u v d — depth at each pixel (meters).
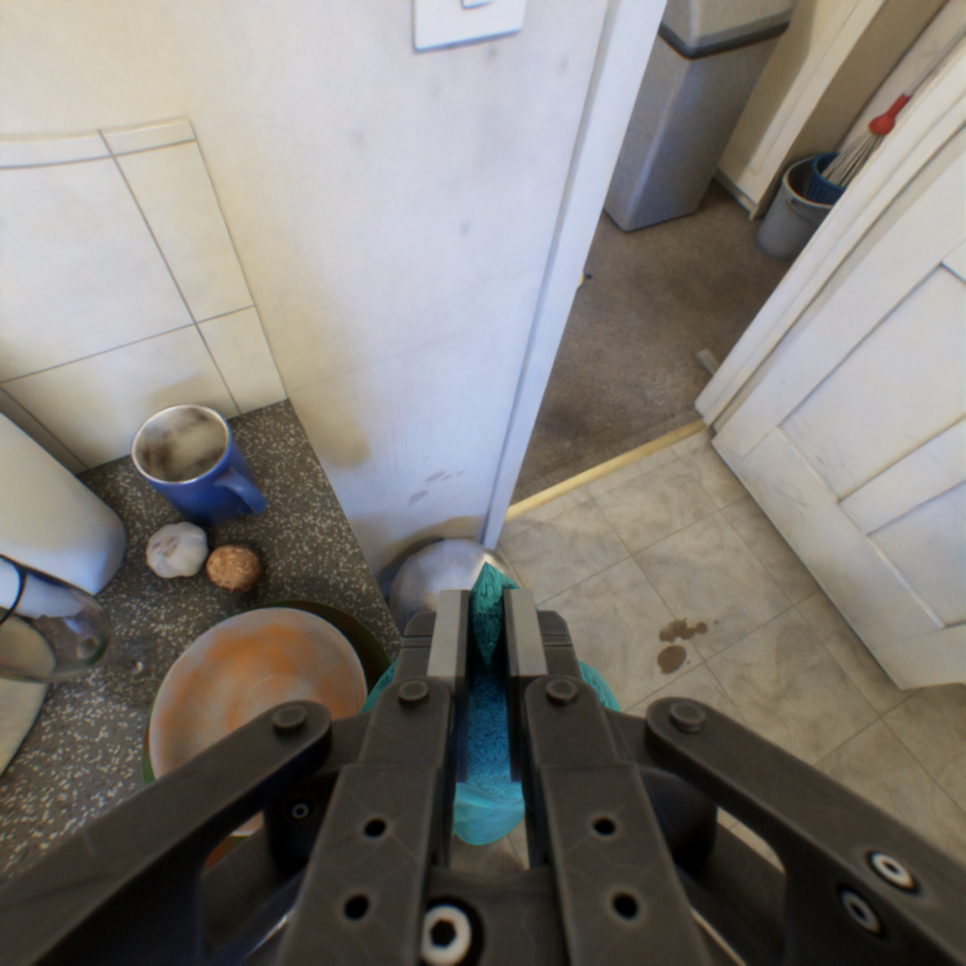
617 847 0.062
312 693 0.482
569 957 0.052
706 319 1.999
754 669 1.446
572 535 1.575
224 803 0.075
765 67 1.979
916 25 1.845
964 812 1.345
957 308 1.045
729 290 2.075
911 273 1.074
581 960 0.051
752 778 0.077
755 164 2.144
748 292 2.078
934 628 1.297
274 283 0.511
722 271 2.118
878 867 0.066
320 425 0.715
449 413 0.845
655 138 1.851
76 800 0.448
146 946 0.069
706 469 1.712
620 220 2.144
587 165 0.558
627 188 2.049
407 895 0.057
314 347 0.599
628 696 1.391
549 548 1.551
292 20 0.359
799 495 1.510
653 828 0.064
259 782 0.078
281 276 0.509
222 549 0.516
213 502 0.516
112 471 0.576
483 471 1.089
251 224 0.456
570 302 0.742
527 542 1.554
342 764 0.088
